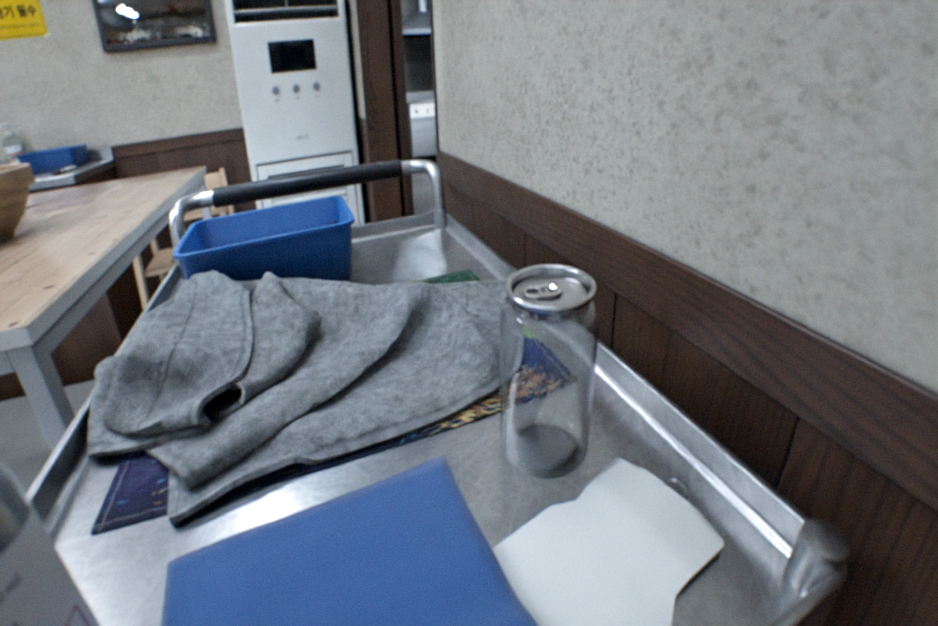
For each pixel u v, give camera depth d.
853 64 0.200
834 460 0.241
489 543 0.258
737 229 0.284
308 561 0.240
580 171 0.450
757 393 0.289
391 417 0.344
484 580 0.228
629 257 0.393
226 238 0.646
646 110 0.346
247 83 1.723
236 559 0.239
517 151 0.575
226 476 0.296
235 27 1.641
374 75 1.734
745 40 0.254
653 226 0.362
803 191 0.236
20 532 0.126
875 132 0.196
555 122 0.478
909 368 0.196
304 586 0.228
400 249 0.712
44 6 1.600
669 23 0.307
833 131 0.215
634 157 0.370
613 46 0.369
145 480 0.299
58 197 1.257
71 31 1.665
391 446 0.331
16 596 0.122
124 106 1.832
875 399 0.210
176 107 1.921
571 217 0.473
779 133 0.244
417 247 0.716
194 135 1.987
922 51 0.172
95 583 0.231
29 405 1.455
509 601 0.216
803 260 0.243
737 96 0.266
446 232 0.777
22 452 1.243
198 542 0.258
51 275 0.626
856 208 0.210
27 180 0.839
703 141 0.299
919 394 0.190
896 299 0.198
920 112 0.177
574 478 0.299
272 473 0.308
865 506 0.225
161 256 1.886
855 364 0.218
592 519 0.265
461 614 0.212
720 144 0.286
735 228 0.285
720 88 0.277
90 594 0.225
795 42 0.225
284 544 0.249
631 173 0.377
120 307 1.779
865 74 0.195
